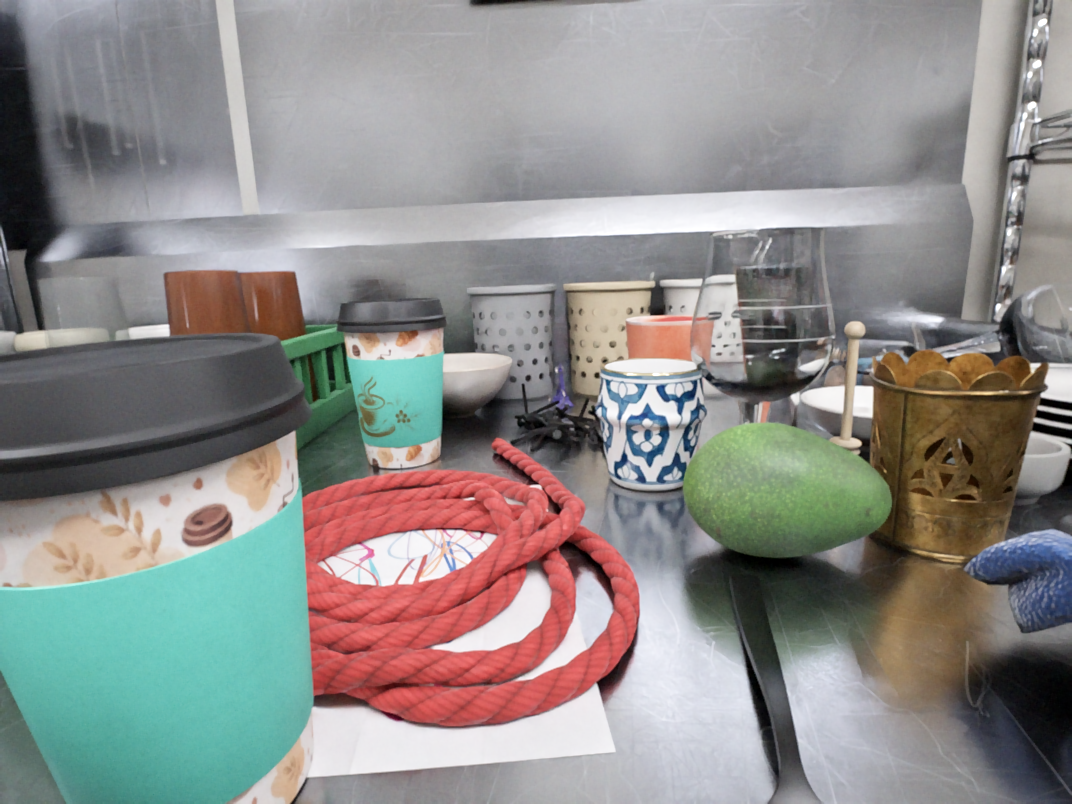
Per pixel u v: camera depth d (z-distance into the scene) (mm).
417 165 770
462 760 176
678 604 256
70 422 106
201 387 120
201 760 136
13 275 835
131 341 171
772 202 746
